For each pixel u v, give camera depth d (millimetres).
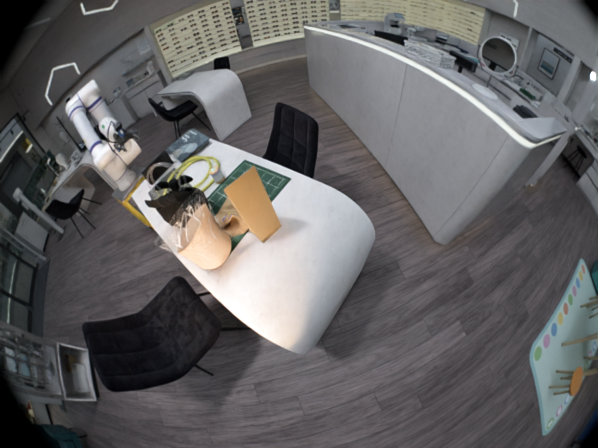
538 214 1436
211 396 966
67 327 1076
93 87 592
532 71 2201
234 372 1070
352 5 3165
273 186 849
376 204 1660
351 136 2148
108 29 1381
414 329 1138
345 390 985
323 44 1748
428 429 740
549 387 526
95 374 870
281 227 746
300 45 3710
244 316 590
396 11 3381
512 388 710
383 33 1210
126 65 2491
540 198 1537
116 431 569
